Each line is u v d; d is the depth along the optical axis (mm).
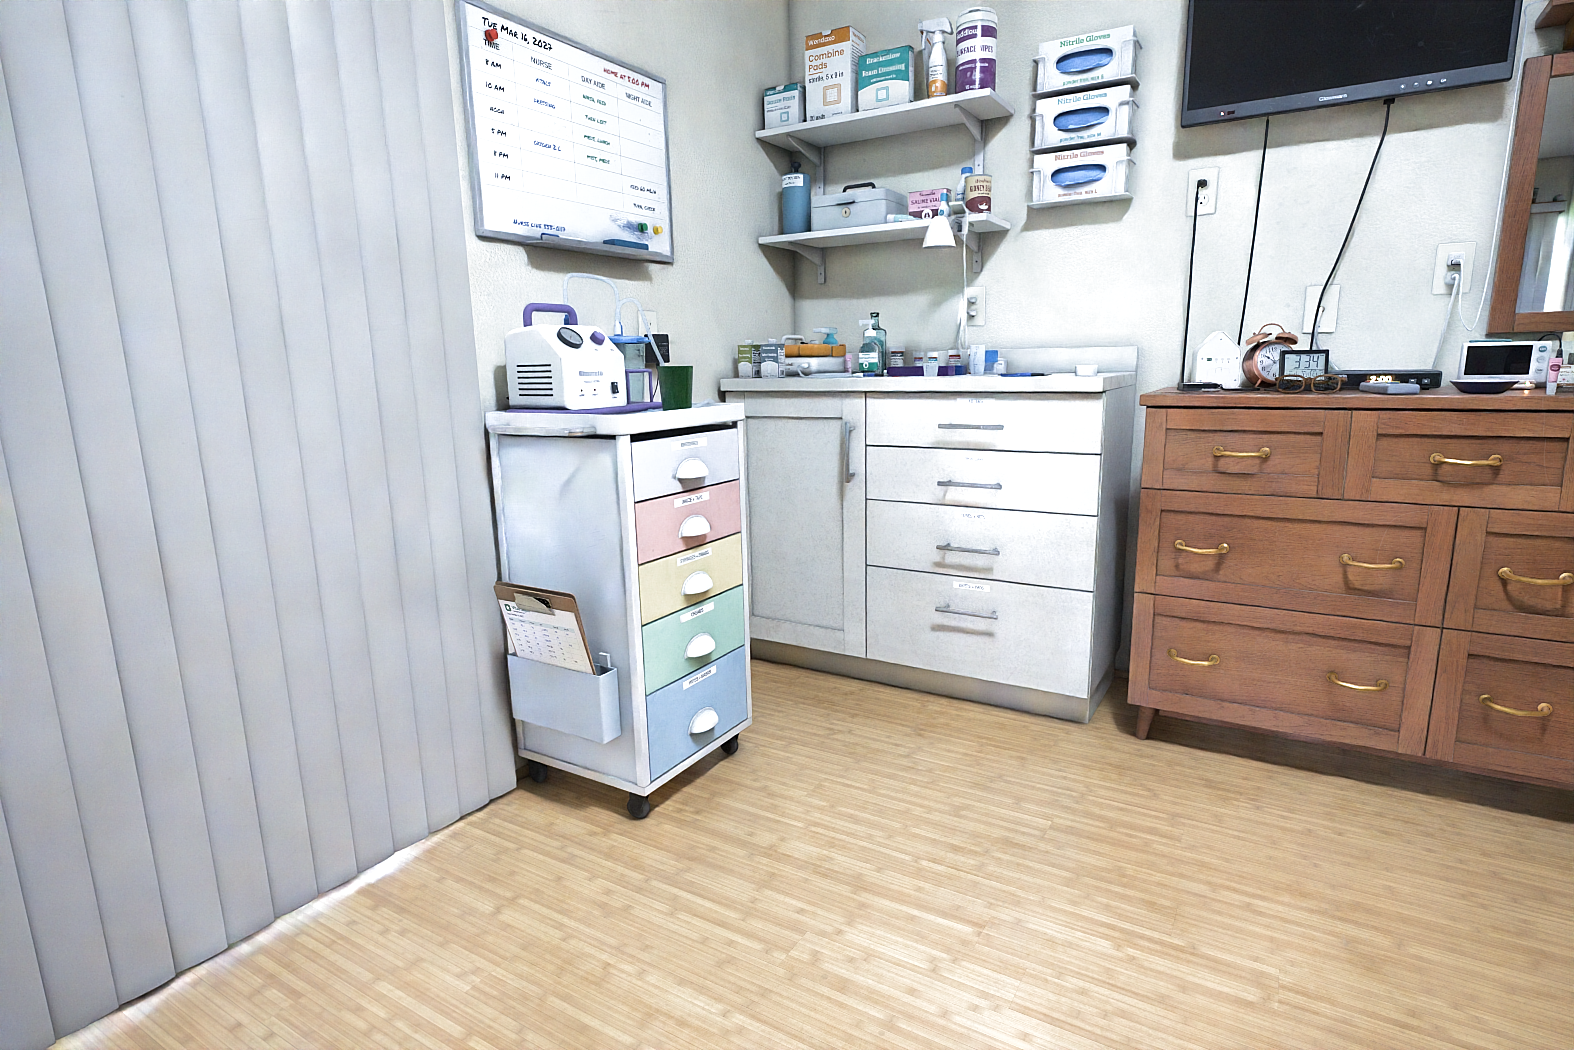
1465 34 1776
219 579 1321
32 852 1149
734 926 1432
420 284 1575
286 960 1371
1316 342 2042
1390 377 1852
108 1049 1198
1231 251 2162
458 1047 1189
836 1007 1248
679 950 1376
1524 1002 1231
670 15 2194
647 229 2148
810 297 2812
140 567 1227
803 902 1491
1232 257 2163
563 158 1911
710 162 2390
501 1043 1195
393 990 1301
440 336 1621
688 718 1823
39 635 1135
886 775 1938
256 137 1318
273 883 1440
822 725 2209
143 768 1258
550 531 1728
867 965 1333
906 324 2654
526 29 1794
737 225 2527
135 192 1183
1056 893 1502
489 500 1754
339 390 1465
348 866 1550
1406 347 2011
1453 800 1782
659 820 1767
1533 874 1528
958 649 2262
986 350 2335
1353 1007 1228
